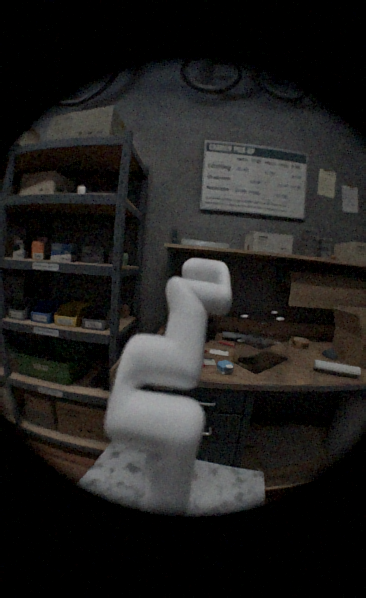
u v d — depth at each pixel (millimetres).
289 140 1397
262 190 1426
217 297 494
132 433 297
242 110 1379
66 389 1137
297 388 827
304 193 1423
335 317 1191
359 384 826
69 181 1204
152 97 1374
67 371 1158
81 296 1532
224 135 1402
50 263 1049
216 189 1430
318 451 1133
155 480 305
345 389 827
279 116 1378
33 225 1481
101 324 1128
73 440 1189
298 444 1215
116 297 1063
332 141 1388
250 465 1060
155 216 1467
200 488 432
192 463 320
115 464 476
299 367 992
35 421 1228
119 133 1159
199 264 586
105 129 1040
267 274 1499
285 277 1370
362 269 1486
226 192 1431
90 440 1221
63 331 1086
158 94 1371
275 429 1369
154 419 304
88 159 1221
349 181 1419
